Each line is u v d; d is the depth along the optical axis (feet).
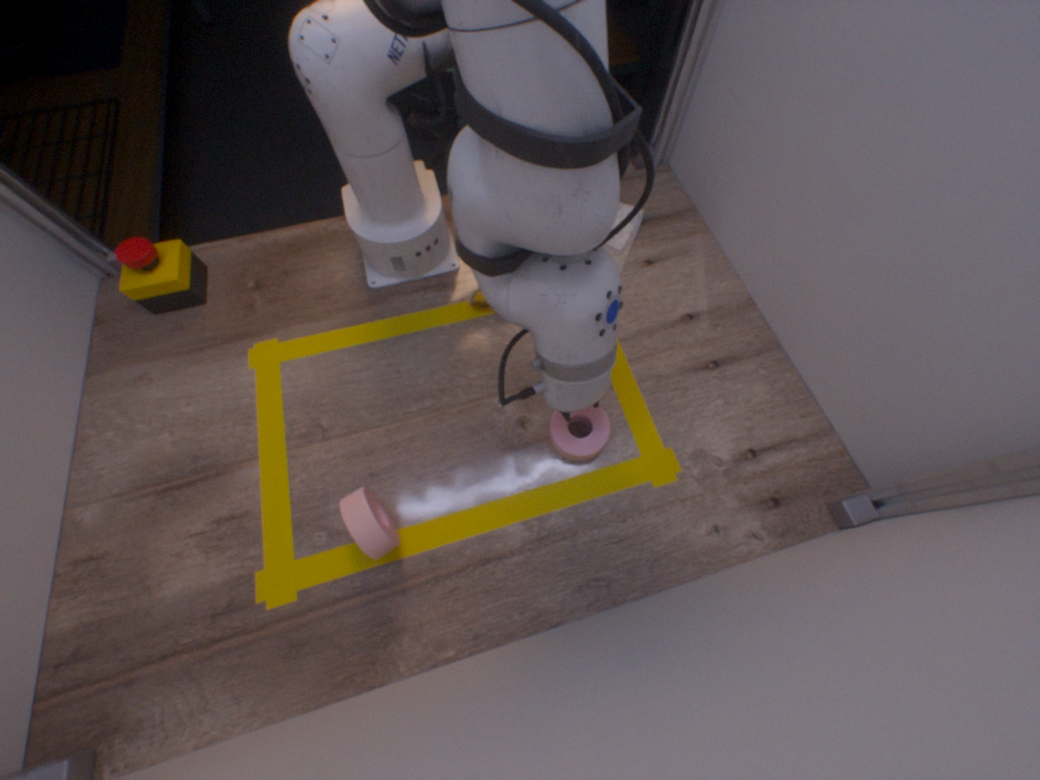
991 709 0.298
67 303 1.704
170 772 1.015
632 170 2.230
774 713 0.388
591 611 1.367
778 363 1.756
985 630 0.416
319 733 0.916
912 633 0.463
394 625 1.345
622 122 0.736
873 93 1.193
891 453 1.424
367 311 1.841
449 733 0.632
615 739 0.438
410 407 1.656
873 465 1.505
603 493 1.524
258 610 1.358
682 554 1.442
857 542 1.127
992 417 1.115
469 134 0.876
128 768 1.191
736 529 1.478
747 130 1.669
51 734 1.221
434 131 1.625
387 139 1.402
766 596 0.850
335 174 5.646
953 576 0.606
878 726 0.320
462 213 0.949
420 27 0.760
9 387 1.410
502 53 0.624
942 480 1.188
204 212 5.336
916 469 1.354
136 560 1.415
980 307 1.079
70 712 1.242
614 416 1.649
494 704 0.707
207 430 1.607
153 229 3.963
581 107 0.694
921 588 0.599
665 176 2.213
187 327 1.797
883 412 1.414
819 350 1.605
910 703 0.336
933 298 1.179
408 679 1.257
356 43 1.169
